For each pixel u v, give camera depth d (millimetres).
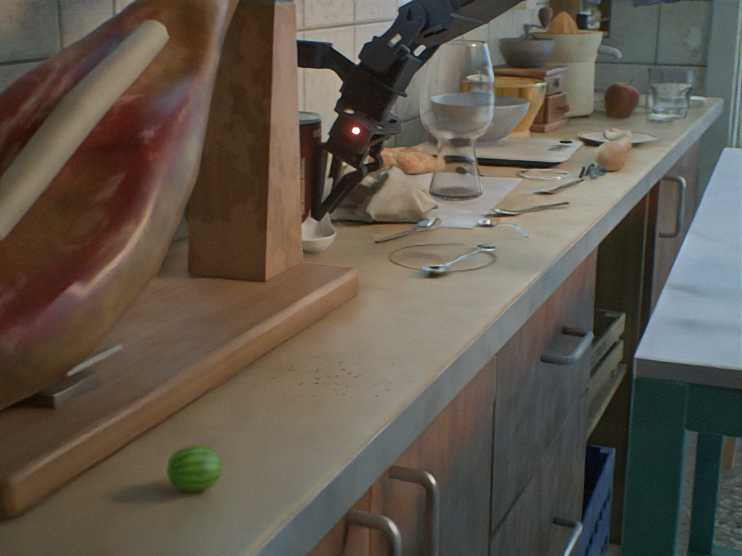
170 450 621
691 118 1994
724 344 806
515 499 1155
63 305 566
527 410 1152
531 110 1698
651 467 800
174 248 1067
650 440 795
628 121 1954
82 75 677
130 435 614
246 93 836
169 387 647
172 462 563
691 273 993
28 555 510
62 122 635
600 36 1967
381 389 711
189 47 734
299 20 1302
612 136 1688
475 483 997
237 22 831
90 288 582
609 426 1985
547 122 1826
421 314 865
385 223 1173
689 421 783
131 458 611
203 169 859
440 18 1018
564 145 1570
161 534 529
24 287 571
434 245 1080
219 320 759
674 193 2045
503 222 1178
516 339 1077
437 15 1020
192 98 692
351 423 658
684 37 2592
